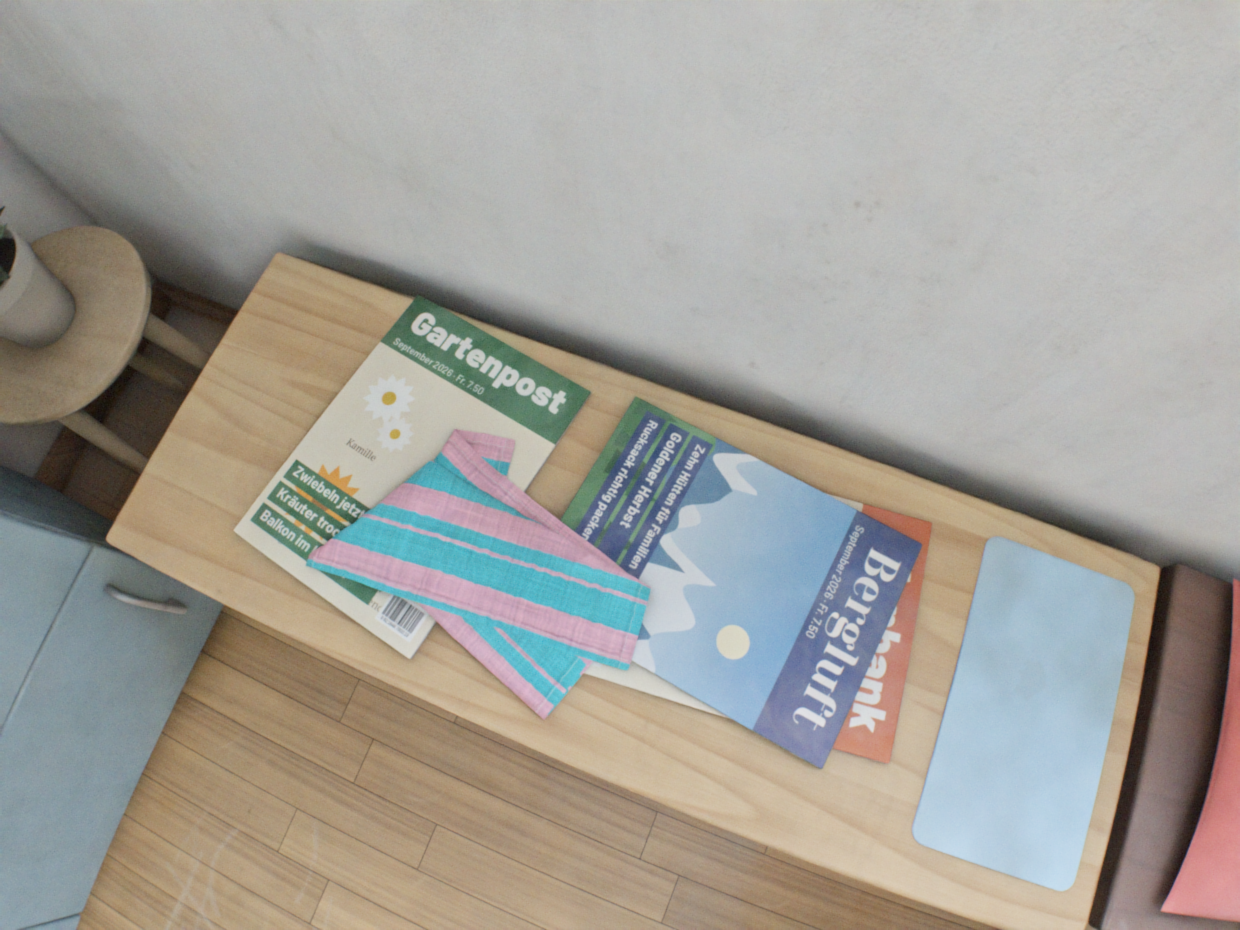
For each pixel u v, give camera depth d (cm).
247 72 54.1
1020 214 38.5
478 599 64.7
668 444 68.8
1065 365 49.0
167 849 97.2
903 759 59.7
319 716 104.0
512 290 72.9
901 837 57.5
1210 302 37.8
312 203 71.9
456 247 68.9
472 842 97.7
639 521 66.2
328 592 65.2
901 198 41.3
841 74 35.1
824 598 63.5
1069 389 51.3
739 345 65.1
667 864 96.3
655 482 67.5
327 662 106.7
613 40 38.7
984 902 55.4
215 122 63.4
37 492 93.2
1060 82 30.3
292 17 46.1
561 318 74.5
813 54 34.7
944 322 50.3
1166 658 61.7
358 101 52.7
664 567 64.7
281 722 103.7
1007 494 71.6
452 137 52.7
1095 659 61.8
